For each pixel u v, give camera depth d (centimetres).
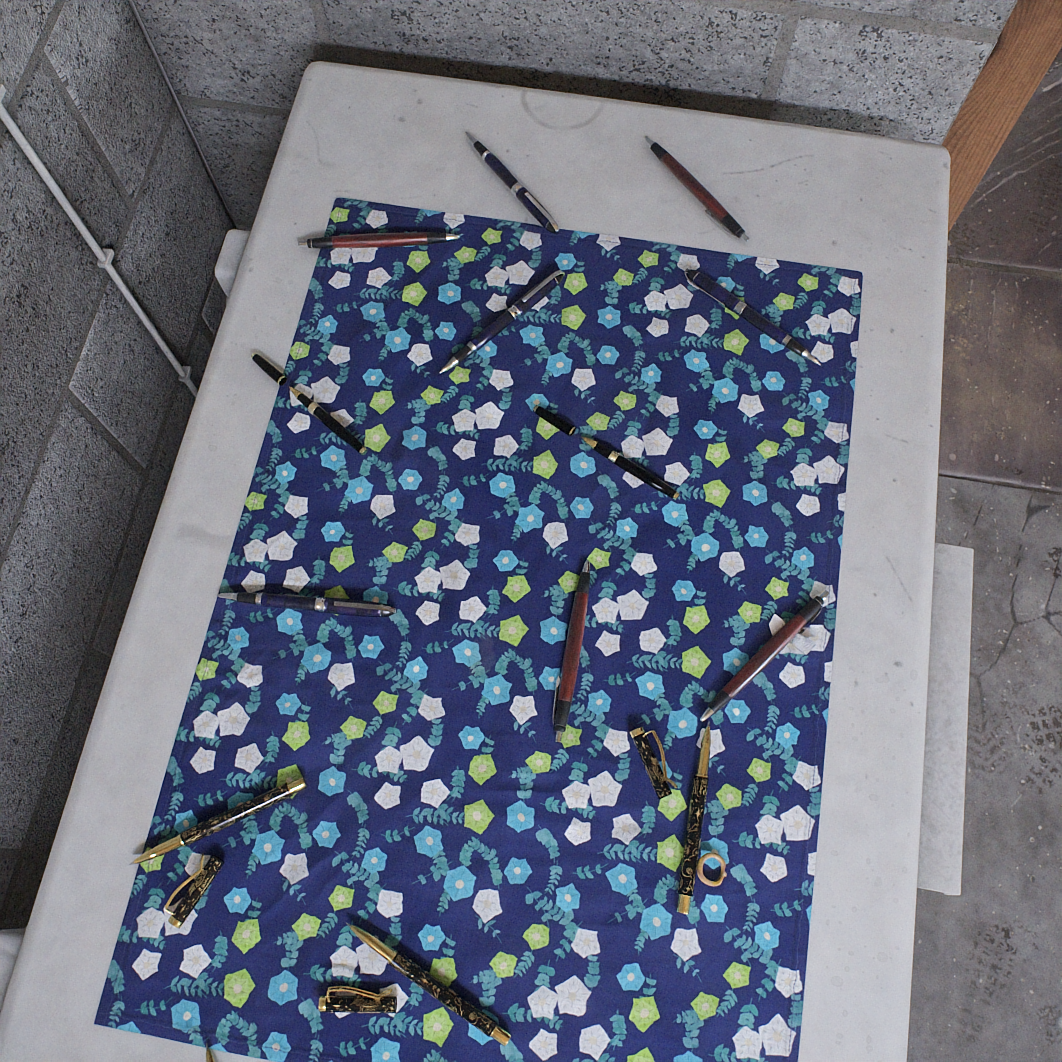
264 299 84.6
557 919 67.7
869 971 66.3
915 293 84.0
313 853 69.3
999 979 143.2
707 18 90.9
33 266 92.6
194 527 77.7
